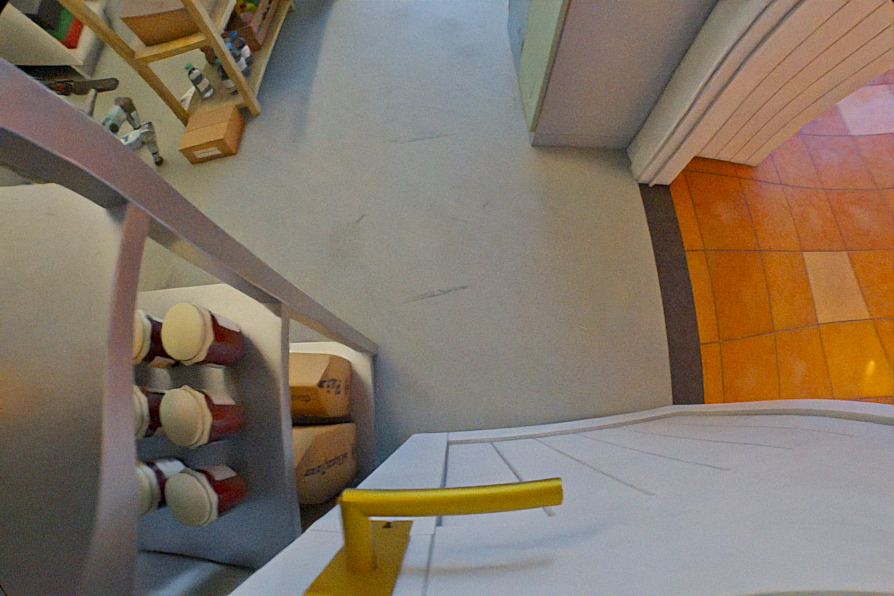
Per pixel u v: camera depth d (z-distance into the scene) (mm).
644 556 176
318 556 217
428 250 1298
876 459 241
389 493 205
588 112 1183
